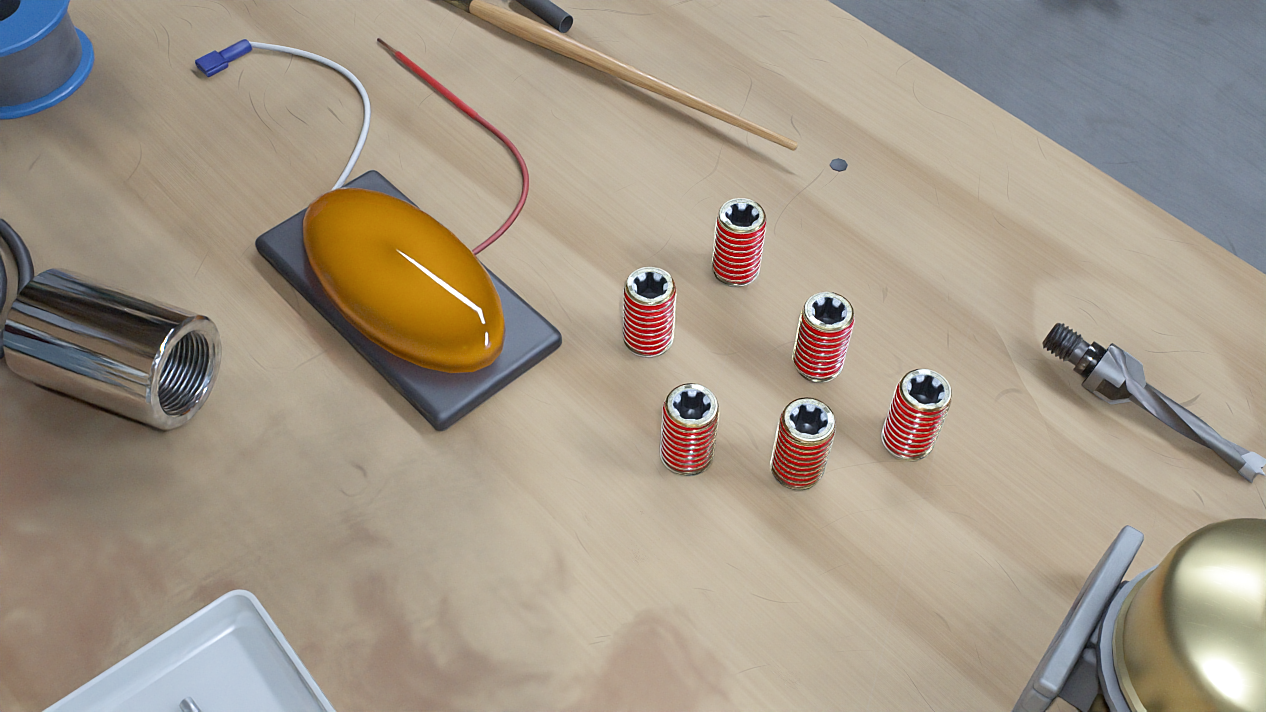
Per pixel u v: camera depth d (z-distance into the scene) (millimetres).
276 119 443
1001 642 327
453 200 420
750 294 398
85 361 340
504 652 323
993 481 357
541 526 346
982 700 318
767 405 372
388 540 342
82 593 331
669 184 426
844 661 323
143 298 352
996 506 352
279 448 359
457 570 337
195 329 350
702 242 411
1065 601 335
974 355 384
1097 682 299
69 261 402
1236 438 367
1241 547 269
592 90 455
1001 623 330
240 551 339
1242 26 1905
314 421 366
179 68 459
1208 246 413
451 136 439
